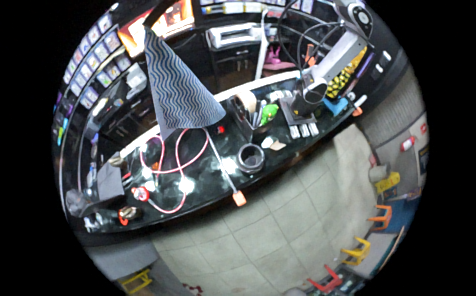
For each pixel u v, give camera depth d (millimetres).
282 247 981
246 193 1250
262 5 625
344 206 1090
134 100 750
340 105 460
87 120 491
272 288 679
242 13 721
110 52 334
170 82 193
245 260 931
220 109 385
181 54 778
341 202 1120
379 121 1018
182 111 271
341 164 1322
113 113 651
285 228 1078
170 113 263
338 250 807
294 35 929
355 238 812
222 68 1081
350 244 790
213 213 1167
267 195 1236
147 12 215
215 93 1455
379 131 1073
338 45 144
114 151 842
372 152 1337
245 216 1154
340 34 174
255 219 1138
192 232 1068
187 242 1009
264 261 915
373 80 429
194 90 244
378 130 1095
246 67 1166
